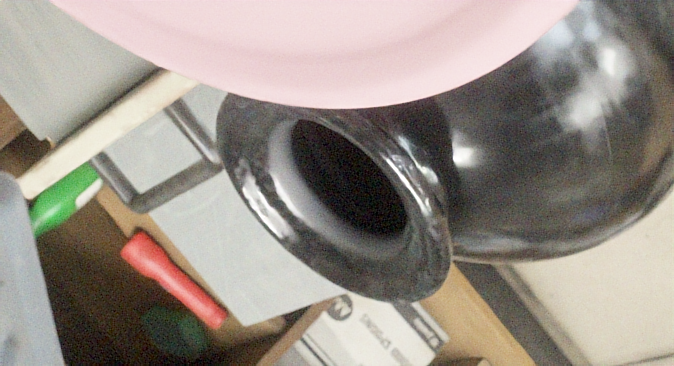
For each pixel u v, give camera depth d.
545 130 0.391
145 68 0.644
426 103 0.391
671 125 0.404
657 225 1.916
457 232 0.417
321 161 0.462
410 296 0.414
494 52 0.255
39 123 0.742
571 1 0.238
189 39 0.316
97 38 0.654
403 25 0.272
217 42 0.312
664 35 0.392
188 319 2.093
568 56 0.384
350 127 0.378
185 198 0.791
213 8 0.306
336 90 0.290
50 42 0.683
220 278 0.823
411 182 0.378
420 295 0.410
